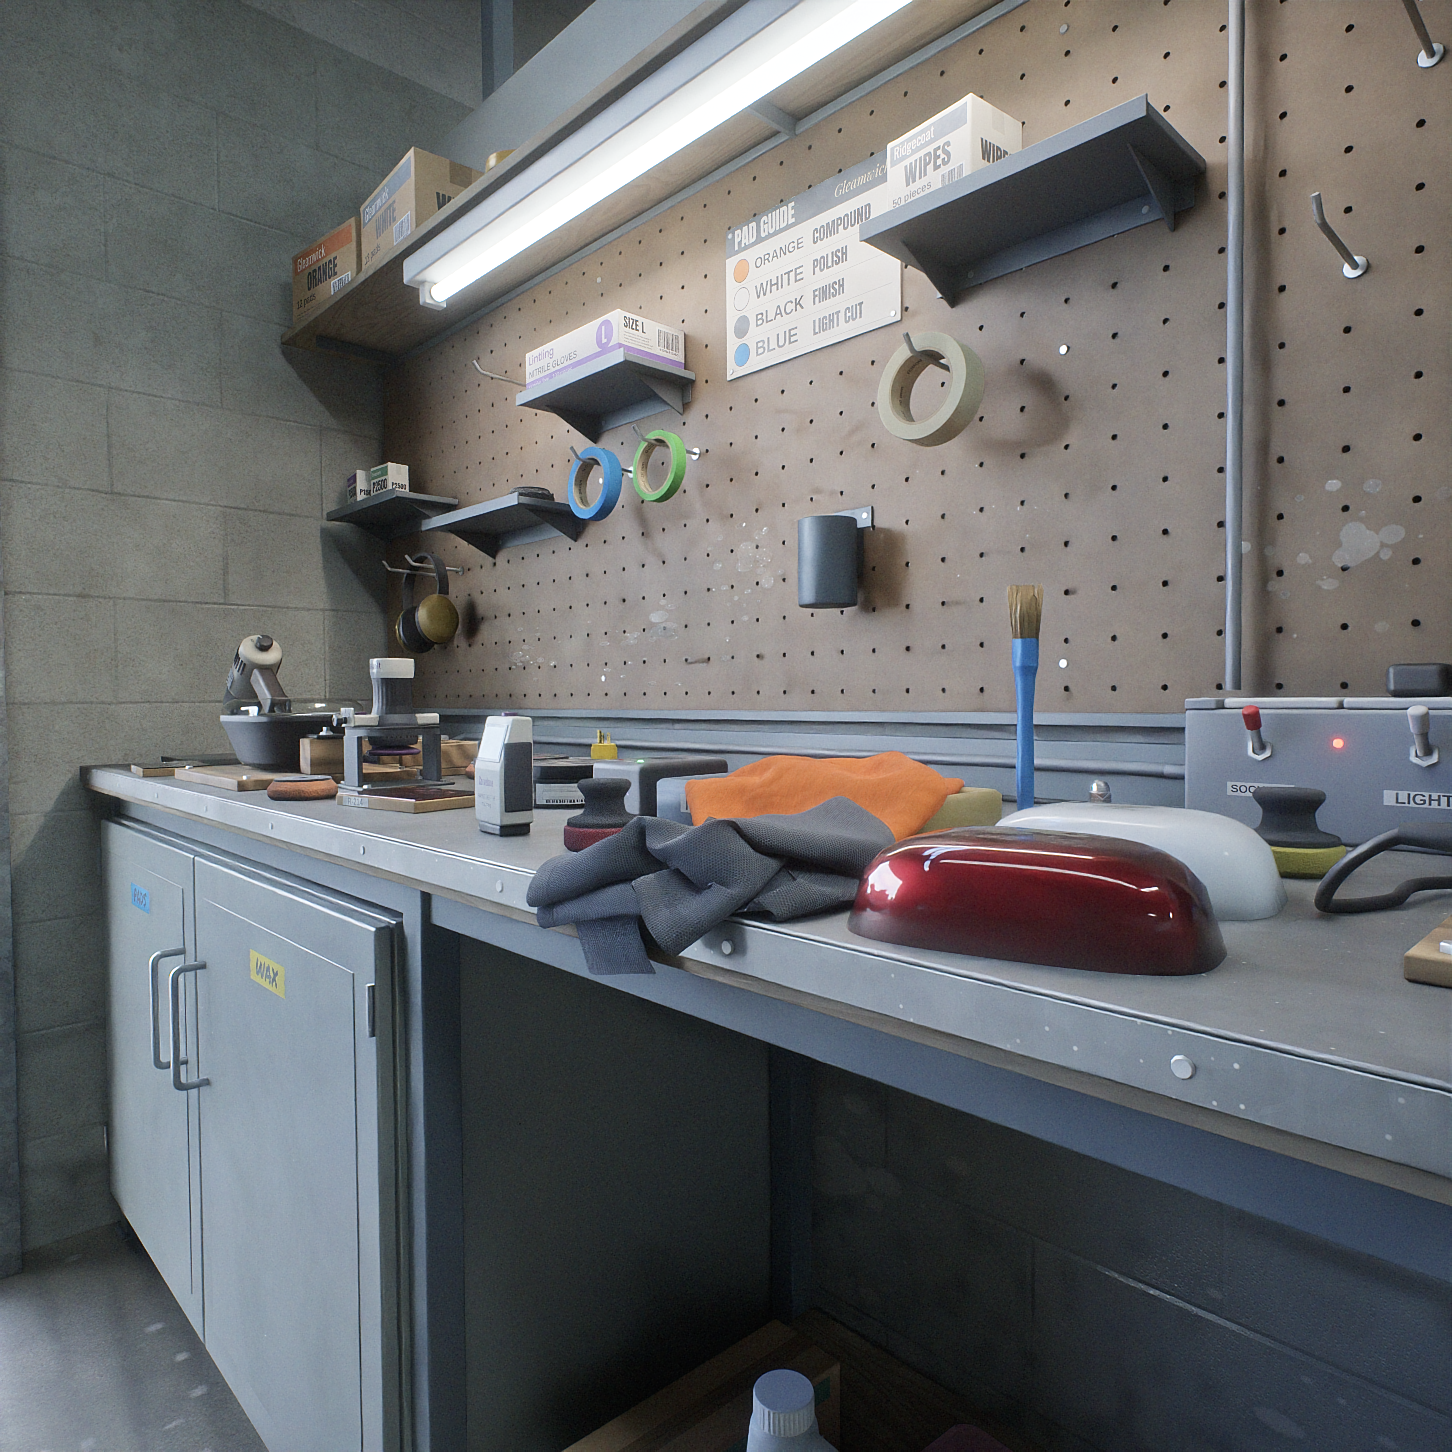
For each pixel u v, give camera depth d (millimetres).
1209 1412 942
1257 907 507
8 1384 1425
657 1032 1145
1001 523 1054
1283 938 464
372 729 1257
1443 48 761
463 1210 923
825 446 1234
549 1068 1040
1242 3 845
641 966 559
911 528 1141
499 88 1831
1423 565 780
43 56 1762
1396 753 712
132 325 1866
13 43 1731
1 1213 1684
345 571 2161
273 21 2040
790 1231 1255
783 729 1336
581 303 1611
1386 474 797
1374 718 722
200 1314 1361
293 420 2078
